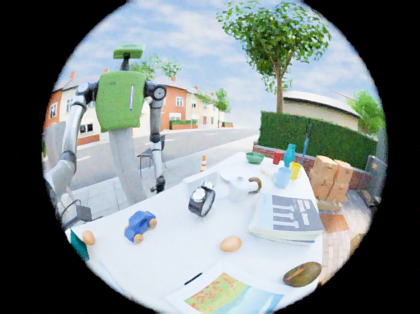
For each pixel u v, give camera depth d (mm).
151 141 656
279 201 277
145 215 210
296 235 157
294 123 1850
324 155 1489
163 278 80
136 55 272
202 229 252
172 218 278
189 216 298
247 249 182
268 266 117
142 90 388
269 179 547
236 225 269
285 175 429
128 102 343
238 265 137
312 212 192
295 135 1878
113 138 358
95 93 201
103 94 232
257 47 2159
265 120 2250
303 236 146
